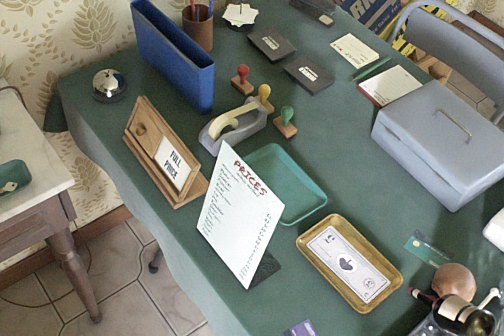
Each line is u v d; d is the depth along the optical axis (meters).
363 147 1.209
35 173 1.059
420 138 1.115
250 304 0.971
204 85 1.158
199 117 1.238
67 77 1.294
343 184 1.144
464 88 2.419
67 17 1.225
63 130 1.394
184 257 1.049
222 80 1.315
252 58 1.369
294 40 1.419
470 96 2.390
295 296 0.985
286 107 1.175
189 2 1.428
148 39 1.252
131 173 1.133
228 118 1.145
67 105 1.284
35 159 1.080
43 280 1.764
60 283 1.761
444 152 1.095
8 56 1.197
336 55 1.392
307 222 1.082
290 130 1.205
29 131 1.122
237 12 1.433
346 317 0.966
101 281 1.772
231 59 1.362
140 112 1.127
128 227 1.900
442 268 0.969
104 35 1.325
